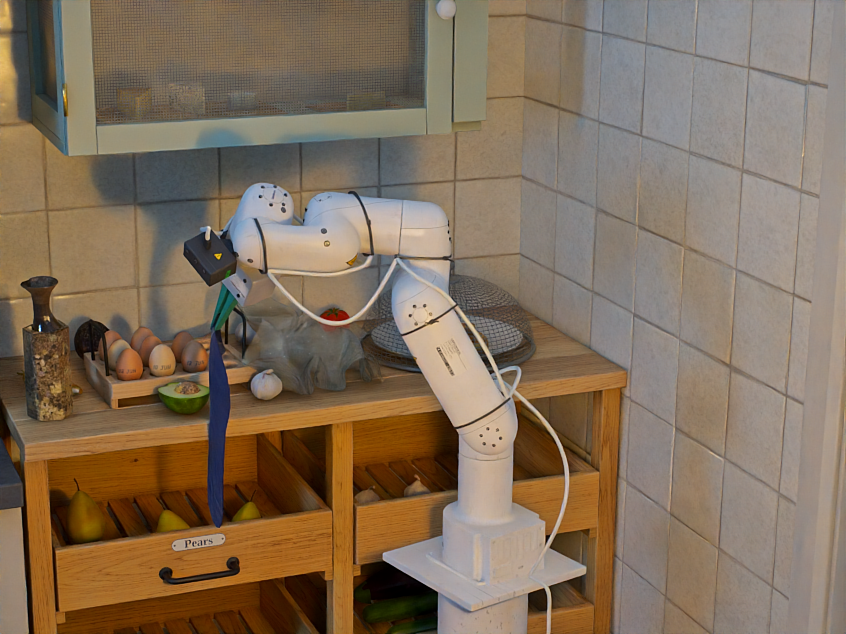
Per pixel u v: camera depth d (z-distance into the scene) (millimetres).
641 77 2756
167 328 3032
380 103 2747
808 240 2362
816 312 2341
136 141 2600
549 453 3087
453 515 2482
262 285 2409
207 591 3146
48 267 2921
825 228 2302
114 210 2938
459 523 2455
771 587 2542
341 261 2310
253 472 3117
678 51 2643
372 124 2740
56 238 2912
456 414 2311
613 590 3029
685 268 2683
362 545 2789
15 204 2870
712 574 2697
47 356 2581
